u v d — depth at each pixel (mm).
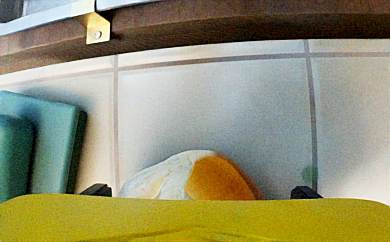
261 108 159
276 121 156
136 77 176
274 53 159
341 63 150
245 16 226
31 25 238
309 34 277
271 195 154
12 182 149
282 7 218
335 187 146
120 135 176
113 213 59
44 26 268
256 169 157
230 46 165
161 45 314
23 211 56
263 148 157
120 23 248
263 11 221
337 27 252
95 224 52
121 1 218
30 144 161
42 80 192
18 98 174
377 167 141
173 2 238
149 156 171
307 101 153
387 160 140
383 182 140
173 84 171
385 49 144
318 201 65
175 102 170
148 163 171
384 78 143
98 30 248
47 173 165
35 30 271
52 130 166
